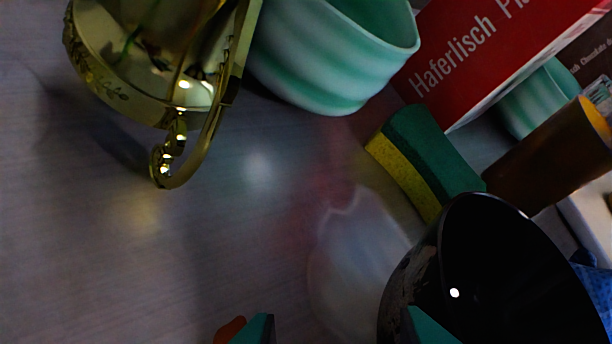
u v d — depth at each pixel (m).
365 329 0.297
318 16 0.271
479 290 0.332
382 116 0.419
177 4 0.195
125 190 0.231
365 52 0.289
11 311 0.177
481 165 0.508
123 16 0.203
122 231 0.221
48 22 0.238
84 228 0.210
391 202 0.372
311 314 0.275
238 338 0.137
